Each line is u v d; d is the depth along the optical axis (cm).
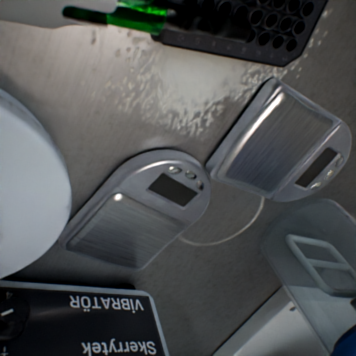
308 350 50.1
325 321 44.5
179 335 39.5
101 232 22.8
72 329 22.9
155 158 20.9
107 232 23.0
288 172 24.6
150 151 21.5
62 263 25.9
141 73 18.3
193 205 24.1
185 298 34.7
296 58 19.0
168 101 19.8
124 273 29.0
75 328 23.1
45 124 18.5
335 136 23.9
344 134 24.0
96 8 13.0
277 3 17.3
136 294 28.4
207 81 19.8
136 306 27.2
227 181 23.5
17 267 19.9
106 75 17.9
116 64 17.7
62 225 19.0
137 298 27.9
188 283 33.1
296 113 21.3
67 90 17.7
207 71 19.4
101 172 21.7
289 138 22.5
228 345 43.7
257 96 21.1
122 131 20.2
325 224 33.7
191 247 29.5
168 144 21.8
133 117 19.9
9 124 14.5
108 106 19.0
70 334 22.6
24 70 16.5
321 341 49.2
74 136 19.5
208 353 45.4
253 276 36.0
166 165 21.0
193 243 29.3
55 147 16.6
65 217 18.7
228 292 36.6
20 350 20.2
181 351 42.5
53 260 25.4
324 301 40.6
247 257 33.3
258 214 29.4
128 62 17.8
